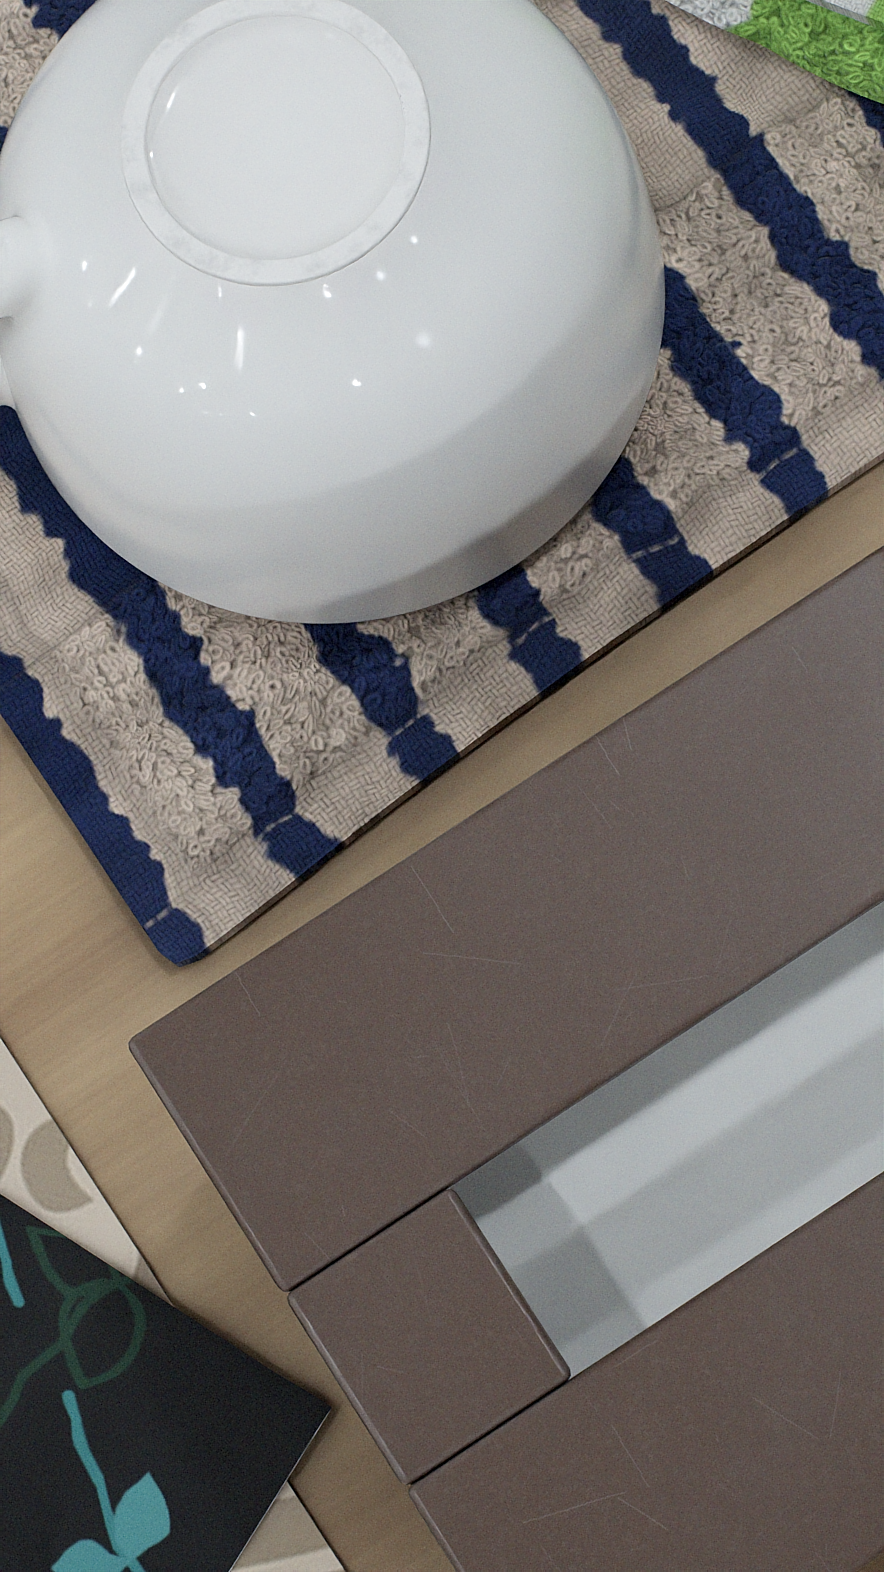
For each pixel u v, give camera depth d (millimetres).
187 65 474
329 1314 428
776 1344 422
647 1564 418
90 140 477
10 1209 513
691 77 540
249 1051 435
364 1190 431
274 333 469
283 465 480
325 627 526
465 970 435
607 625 523
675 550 524
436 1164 431
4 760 531
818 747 437
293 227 468
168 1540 502
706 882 435
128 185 469
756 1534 418
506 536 509
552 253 480
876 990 452
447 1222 429
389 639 525
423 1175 430
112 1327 508
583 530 526
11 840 528
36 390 496
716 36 541
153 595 530
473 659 523
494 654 523
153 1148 516
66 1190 515
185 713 525
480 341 476
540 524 514
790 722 438
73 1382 508
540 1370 424
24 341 492
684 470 527
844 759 437
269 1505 501
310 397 473
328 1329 427
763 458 526
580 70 497
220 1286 511
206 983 521
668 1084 452
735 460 526
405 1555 501
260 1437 503
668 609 527
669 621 526
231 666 526
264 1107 434
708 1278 446
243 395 474
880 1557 495
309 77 472
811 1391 421
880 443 525
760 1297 424
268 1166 432
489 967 435
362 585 507
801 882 434
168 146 472
